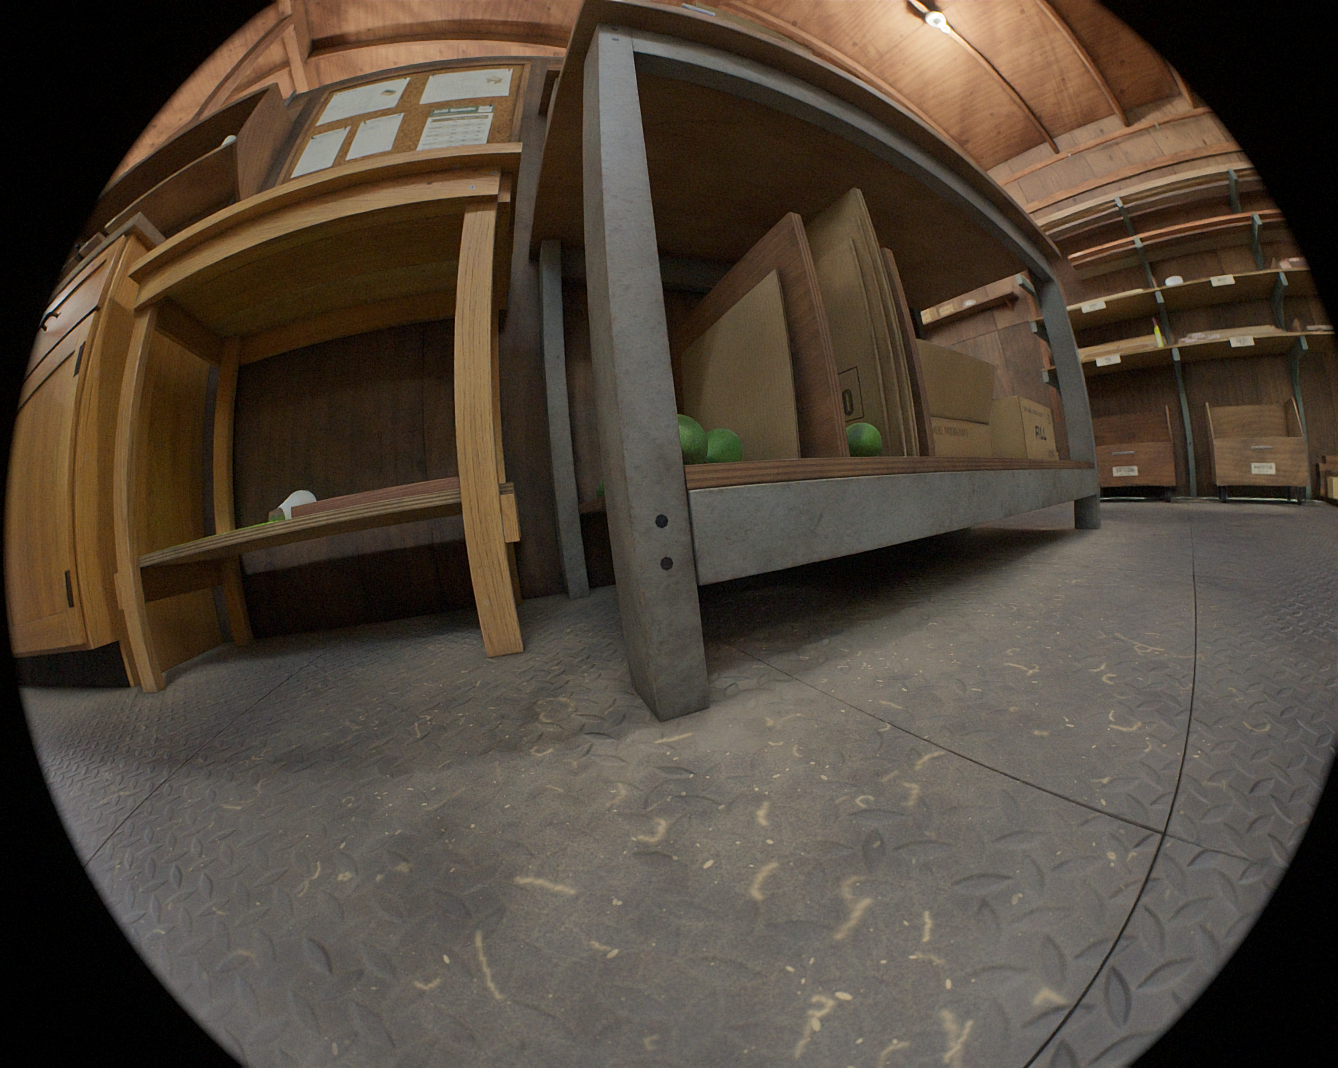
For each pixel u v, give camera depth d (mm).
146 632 244
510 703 347
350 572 713
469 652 511
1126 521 807
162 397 332
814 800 187
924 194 603
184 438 433
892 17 704
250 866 89
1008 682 250
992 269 865
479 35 904
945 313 2389
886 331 484
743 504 311
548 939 109
